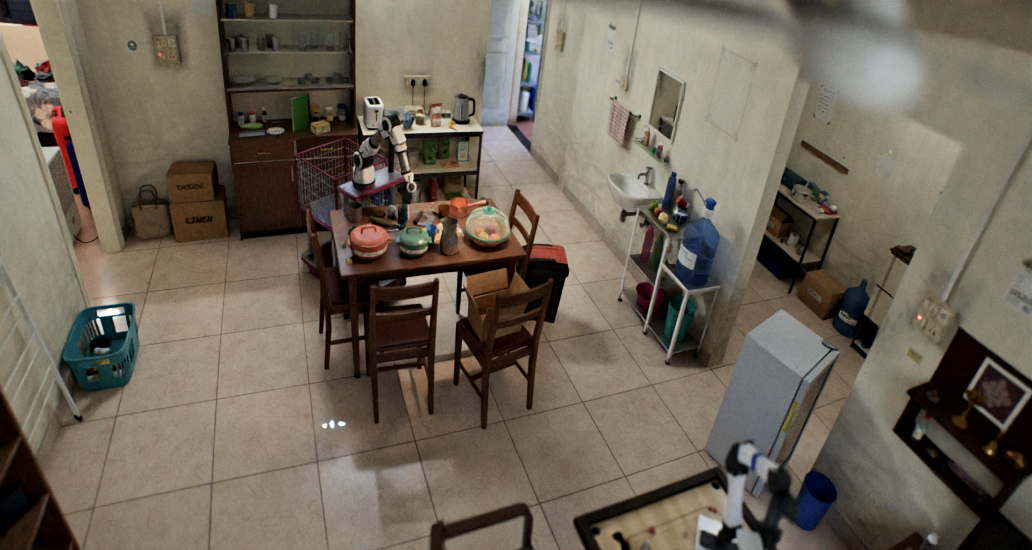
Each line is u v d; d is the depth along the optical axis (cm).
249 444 317.8
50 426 290.6
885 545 299.9
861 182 500.9
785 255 550.9
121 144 433.7
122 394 327.8
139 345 361.9
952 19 242.4
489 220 366.1
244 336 386.7
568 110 616.5
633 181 496.7
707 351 438.4
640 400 400.3
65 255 331.0
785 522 332.5
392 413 355.9
